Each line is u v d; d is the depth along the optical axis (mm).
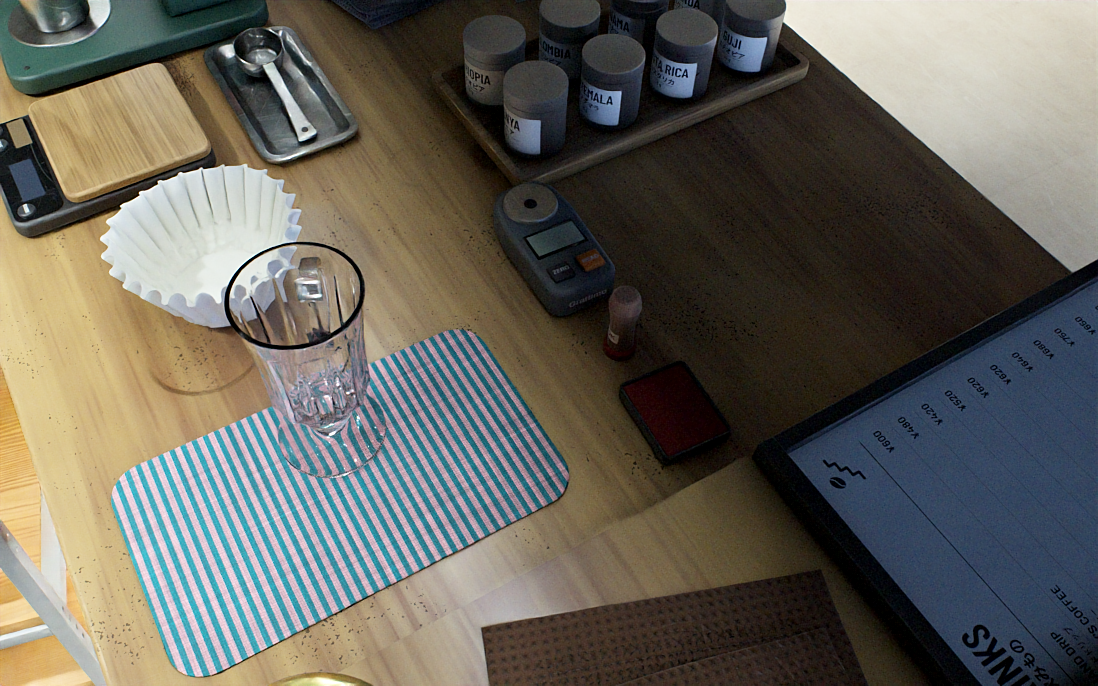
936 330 750
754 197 827
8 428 1409
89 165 795
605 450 683
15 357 717
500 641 549
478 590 622
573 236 758
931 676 543
